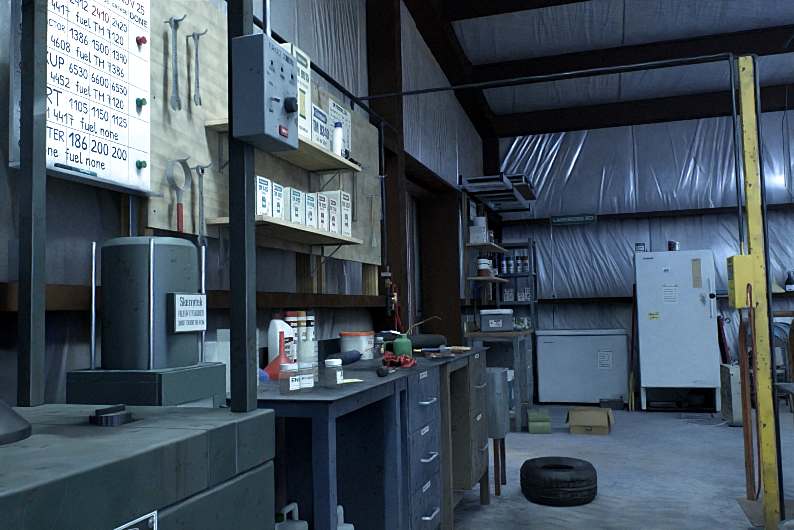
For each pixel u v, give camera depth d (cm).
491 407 418.3
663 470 467.5
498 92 805.1
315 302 323.3
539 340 791.1
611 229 862.0
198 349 192.3
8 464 93.2
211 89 241.6
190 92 229.2
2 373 180.5
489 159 896.8
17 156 160.4
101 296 173.4
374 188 406.8
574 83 777.3
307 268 323.3
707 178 831.4
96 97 186.3
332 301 343.1
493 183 647.8
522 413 730.4
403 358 282.3
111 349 167.7
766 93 799.1
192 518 112.1
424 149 613.1
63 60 175.5
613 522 359.0
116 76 194.4
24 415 139.8
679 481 437.8
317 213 279.4
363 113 463.9
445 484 308.2
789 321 797.0
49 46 171.2
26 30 158.6
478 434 374.7
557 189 884.0
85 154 181.5
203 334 185.5
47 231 197.8
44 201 158.6
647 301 716.3
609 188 865.2
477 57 718.7
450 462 309.5
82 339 209.7
